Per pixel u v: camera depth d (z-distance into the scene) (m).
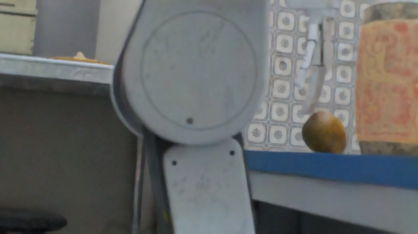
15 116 2.115
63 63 1.680
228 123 0.737
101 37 2.197
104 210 2.186
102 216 2.184
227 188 0.790
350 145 1.810
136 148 2.175
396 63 1.204
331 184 0.846
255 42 0.747
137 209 2.160
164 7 0.726
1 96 2.104
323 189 0.867
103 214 2.185
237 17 0.743
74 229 2.157
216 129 0.734
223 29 0.739
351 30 1.819
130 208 2.209
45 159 2.138
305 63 1.112
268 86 1.749
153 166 0.820
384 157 0.710
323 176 0.848
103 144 2.191
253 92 0.744
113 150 2.199
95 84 2.141
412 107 1.188
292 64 1.769
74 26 2.139
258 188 1.094
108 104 2.198
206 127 0.732
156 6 0.724
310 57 1.116
